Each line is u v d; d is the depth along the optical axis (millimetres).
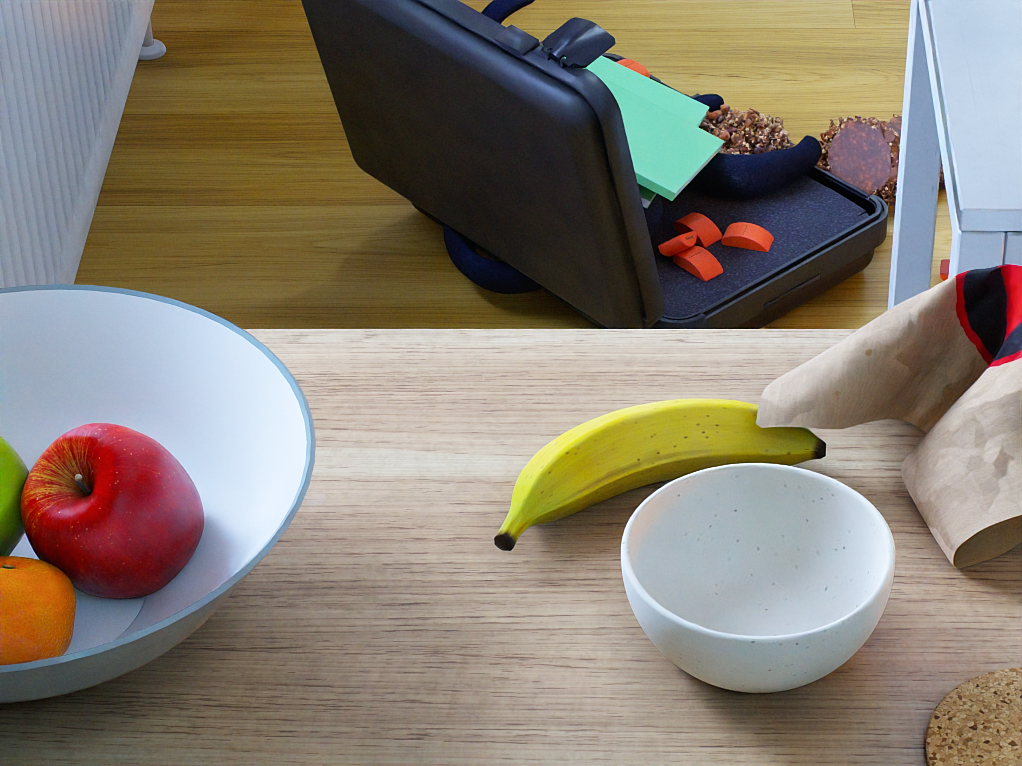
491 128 2487
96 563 1163
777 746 1135
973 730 1131
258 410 1217
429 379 1348
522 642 1191
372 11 2530
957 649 1180
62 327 1267
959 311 1273
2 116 2251
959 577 1218
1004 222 1531
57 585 1150
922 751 1131
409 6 2500
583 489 1240
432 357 1363
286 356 1366
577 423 1316
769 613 1193
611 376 1346
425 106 2572
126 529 1157
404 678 1174
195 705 1164
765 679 1129
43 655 1142
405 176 2720
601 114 2354
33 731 1154
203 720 1157
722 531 1213
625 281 2504
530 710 1156
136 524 1159
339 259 2836
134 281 2813
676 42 3181
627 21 3224
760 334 1371
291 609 1212
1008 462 1208
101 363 1266
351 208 2913
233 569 1163
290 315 2757
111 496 1156
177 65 3168
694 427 1259
